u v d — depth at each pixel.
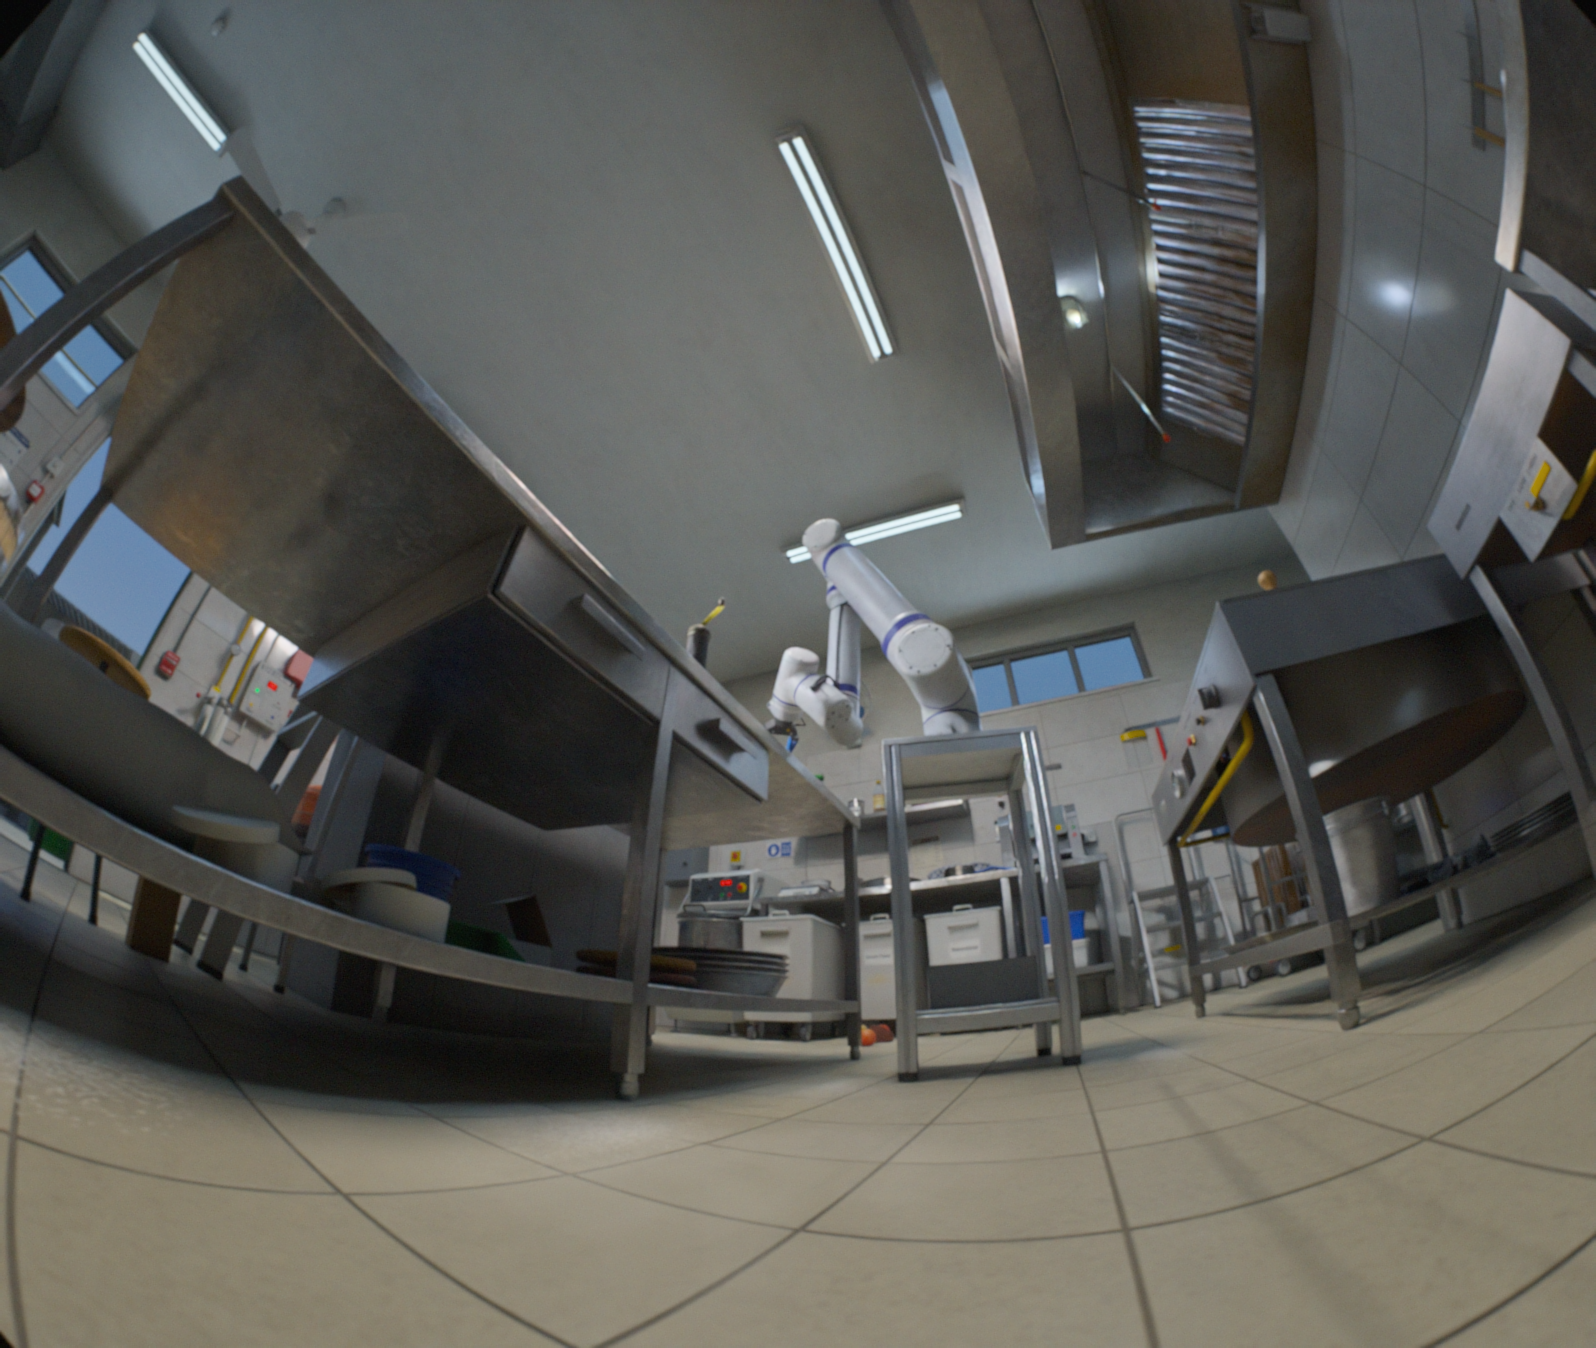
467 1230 0.189
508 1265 0.164
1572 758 0.365
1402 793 1.077
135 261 0.177
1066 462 2.032
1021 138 1.025
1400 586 0.718
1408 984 0.609
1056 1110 0.562
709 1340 0.132
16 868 0.450
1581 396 0.231
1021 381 1.829
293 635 0.970
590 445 3.040
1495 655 0.643
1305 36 0.415
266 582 0.818
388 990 1.003
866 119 1.576
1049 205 1.540
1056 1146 0.405
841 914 3.651
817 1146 0.495
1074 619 4.178
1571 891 0.484
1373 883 0.667
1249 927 2.670
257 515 0.676
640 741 1.074
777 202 1.920
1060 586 4.109
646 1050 1.615
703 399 2.830
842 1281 0.192
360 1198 0.177
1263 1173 0.207
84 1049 0.127
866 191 1.871
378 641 0.821
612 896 1.976
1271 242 1.100
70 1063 0.099
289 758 2.389
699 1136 0.521
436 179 1.559
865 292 2.232
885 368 2.677
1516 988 0.257
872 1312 0.158
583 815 1.460
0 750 0.123
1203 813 1.281
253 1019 0.513
